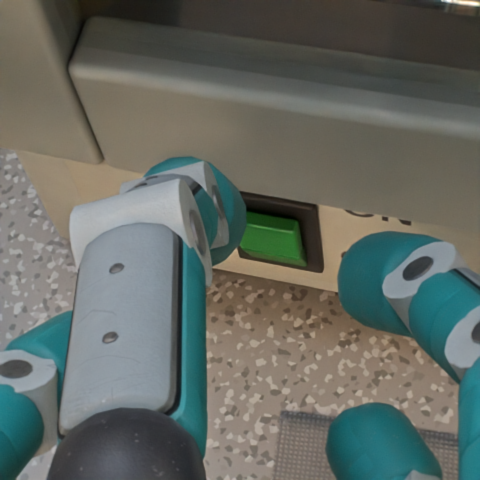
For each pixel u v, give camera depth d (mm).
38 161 359
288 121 262
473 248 332
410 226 330
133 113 278
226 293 394
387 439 247
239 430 370
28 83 279
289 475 360
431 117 250
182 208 173
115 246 166
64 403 144
